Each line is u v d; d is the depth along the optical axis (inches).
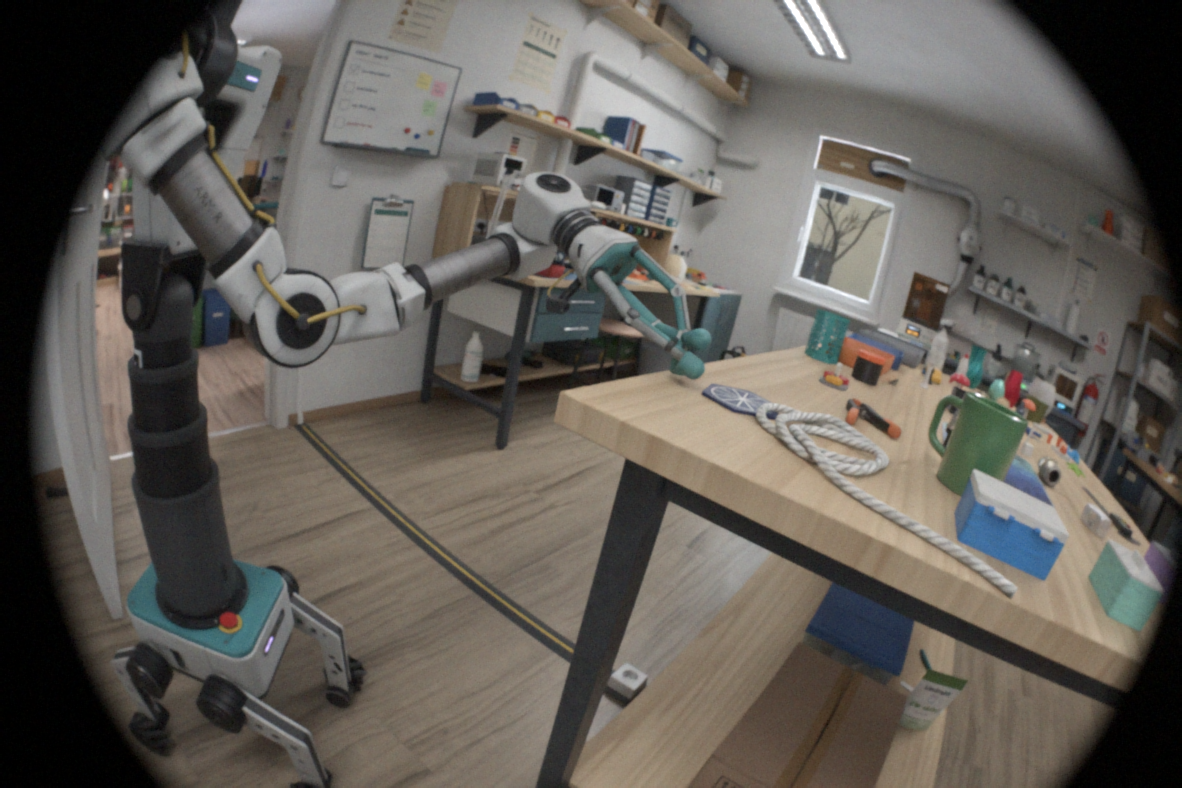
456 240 89.06
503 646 50.96
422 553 61.61
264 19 104.83
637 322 22.06
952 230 125.10
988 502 12.94
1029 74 61.31
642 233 132.06
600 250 22.99
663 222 139.36
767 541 17.38
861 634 41.08
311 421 84.78
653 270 23.42
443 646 48.59
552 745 25.96
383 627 48.36
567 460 95.56
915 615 14.59
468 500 75.61
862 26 81.09
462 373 99.66
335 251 76.43
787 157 149.64
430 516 69.36
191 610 23.00
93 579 33.82
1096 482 28.84
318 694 37.51
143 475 19.68
